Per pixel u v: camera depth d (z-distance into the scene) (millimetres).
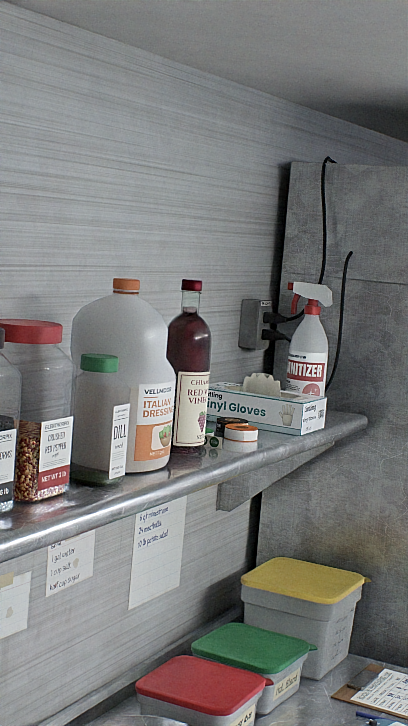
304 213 2602
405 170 2485
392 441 2543
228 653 2232
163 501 1693
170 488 1707
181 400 1878
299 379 2380
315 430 2255
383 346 2537
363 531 2590
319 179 2579
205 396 1902
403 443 2531
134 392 1718
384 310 2530
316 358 2373
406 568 2549
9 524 1403
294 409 2188
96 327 1719
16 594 1898
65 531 1457
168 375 1762
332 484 2617
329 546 2632
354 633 2618
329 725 2173
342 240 2564
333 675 2424
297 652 2262
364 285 2547
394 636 2574
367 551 2589
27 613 1935
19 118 1744
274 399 2206
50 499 1544
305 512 2654
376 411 2555
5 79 1702
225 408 2257
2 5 1674
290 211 2618
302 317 2623
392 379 2533
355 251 2552
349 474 2596
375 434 2560
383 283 2527
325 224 2544
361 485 2585
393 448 2543
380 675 2434
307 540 2657
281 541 2688
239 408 2243
